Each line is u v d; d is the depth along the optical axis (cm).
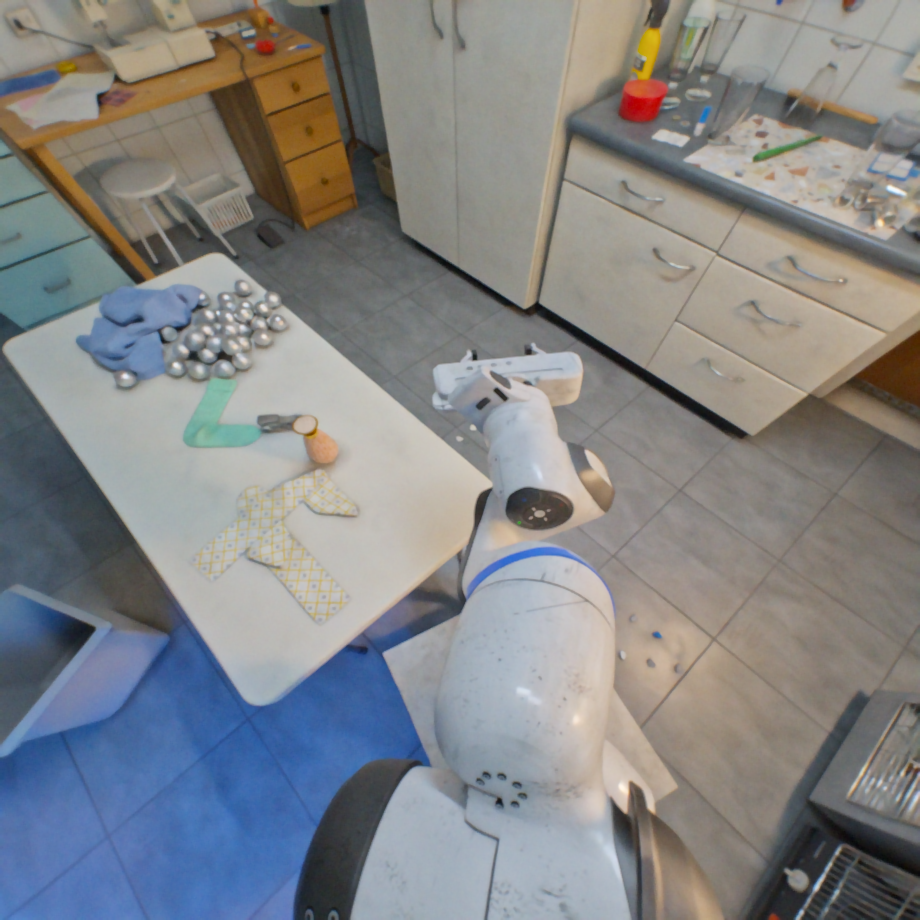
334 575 80.0
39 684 132.9
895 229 101.9
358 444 93.8
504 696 21.8
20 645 123.8
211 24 202.6
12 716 112.9
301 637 74.9
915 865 95.7
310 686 135.6
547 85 126.5
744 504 163.7
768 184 111.8
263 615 76.7
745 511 162.3
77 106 163.7
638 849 20.5
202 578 80.0
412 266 233.2
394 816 23.3
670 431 180.1
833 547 155.3
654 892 19.2
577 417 184.2
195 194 241.6
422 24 142.9
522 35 122.7
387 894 20.7
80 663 107.8
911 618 143.6
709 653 138.8
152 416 98.1
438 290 223.7
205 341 100.9
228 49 189.9
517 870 20.5
